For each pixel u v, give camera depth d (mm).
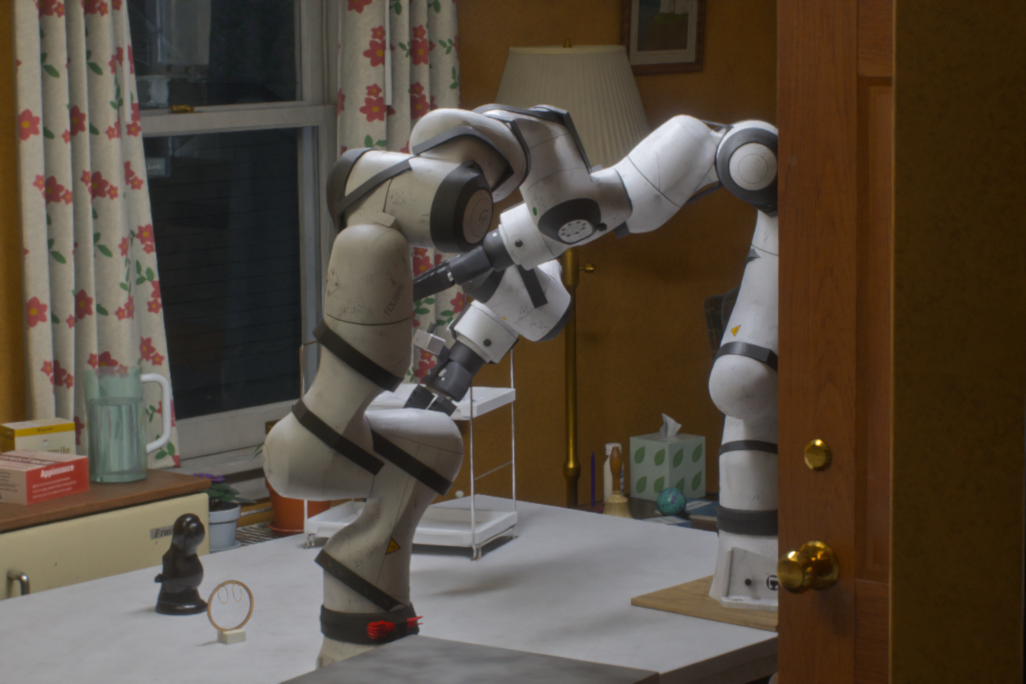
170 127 5158
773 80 6563
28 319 4734
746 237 6529
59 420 4702
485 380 5833
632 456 5553
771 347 3859
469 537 4307
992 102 1626
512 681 2243
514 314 3920
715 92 6386
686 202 3932
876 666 3269
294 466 3268
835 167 3225
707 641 3766
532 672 2271
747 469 3919
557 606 3988
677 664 3642
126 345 4890
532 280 3901
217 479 4927
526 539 4470
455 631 3843
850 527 3270
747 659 3744
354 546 3310
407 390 4499
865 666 3280
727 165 3796
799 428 3301
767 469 3918
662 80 6226
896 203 1680
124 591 4122
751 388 3828
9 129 4790
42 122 4751
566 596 4052
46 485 4353
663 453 5485
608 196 3657
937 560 1689
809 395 3286
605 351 6145
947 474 1677
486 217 3256
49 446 4658
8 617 3961
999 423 1648
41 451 4487
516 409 5921
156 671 3639
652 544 4417
